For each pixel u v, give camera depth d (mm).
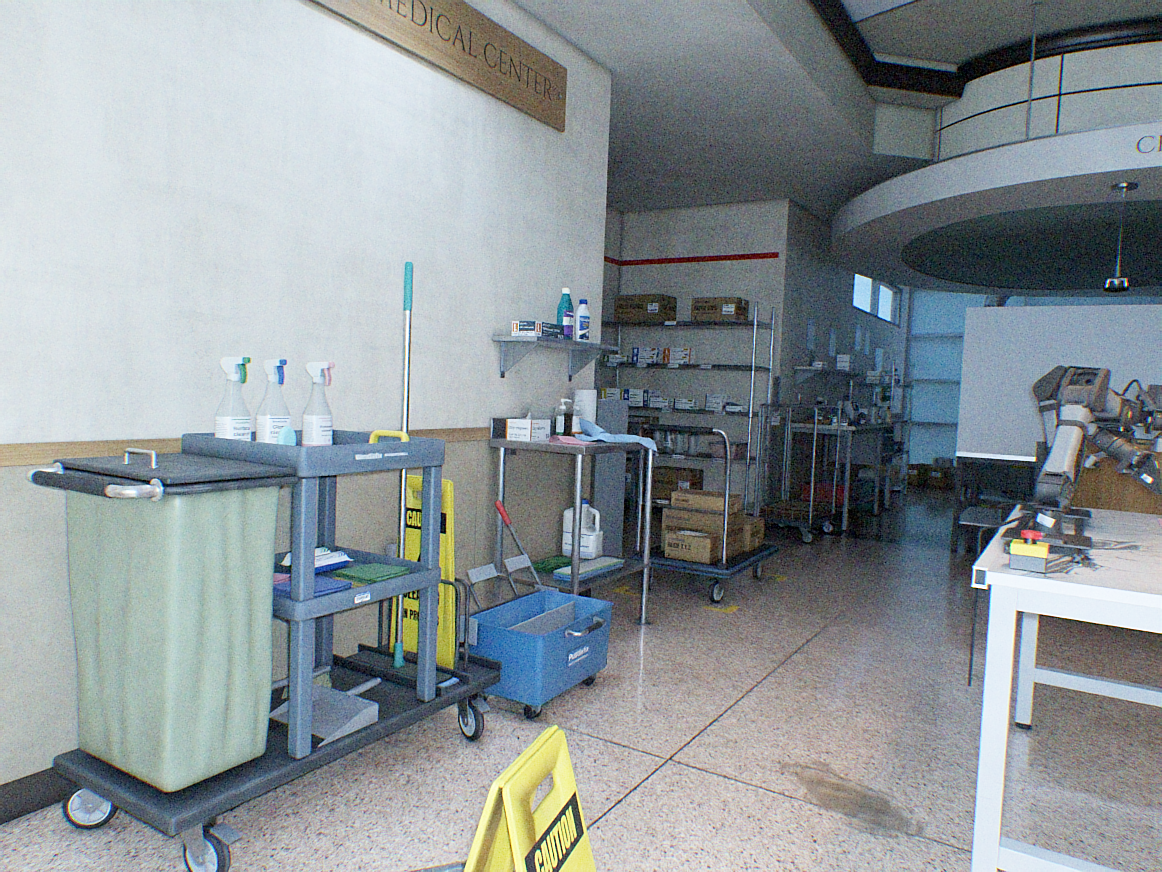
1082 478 4622
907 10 4586
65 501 2094
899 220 5508
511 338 3492
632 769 2438
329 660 2624
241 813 2108
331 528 2595
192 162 2328
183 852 1927
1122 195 4419
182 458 2030
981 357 6000
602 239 4285
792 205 6896
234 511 1823
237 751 1888
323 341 2768
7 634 2000
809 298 7483
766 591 4702
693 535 4489
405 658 2674
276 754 2016
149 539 1733
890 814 2234
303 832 2032
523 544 3849
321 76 2690
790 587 4823
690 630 3877
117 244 2165
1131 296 8781
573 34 3815
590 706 2906
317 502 2789
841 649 3678
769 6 3653
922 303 11376
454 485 3395
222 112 2397
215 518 1784
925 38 4931
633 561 3965
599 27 3730
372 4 2825
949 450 11127
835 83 4612
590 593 4408
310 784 2272
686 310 7322
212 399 2430
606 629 3095
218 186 2402
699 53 3972
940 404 11210
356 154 2837
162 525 1713
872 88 5209
